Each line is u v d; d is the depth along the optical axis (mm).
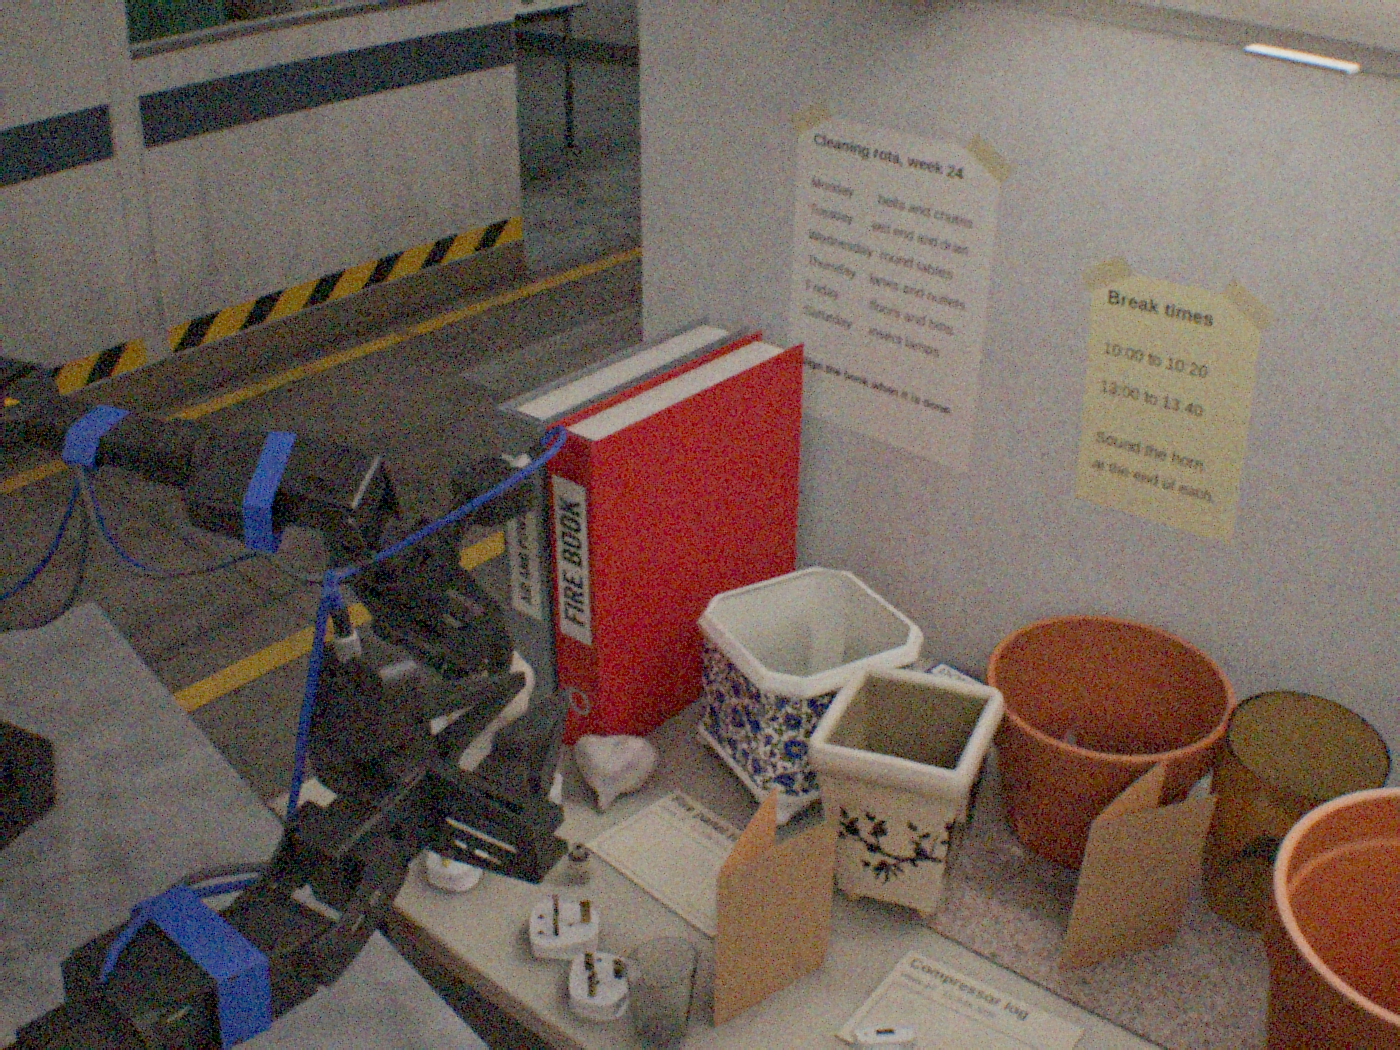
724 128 1325
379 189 4606
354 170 4502
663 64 1346
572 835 1151
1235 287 1037
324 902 654
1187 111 1013
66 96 3639
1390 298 955
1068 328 1154
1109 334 1129
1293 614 1100
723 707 1187
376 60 4416
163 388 4203
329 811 646
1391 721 1066
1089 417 1170
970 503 1289
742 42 1273
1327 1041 743
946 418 1272
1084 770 1012
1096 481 1187
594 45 9177
